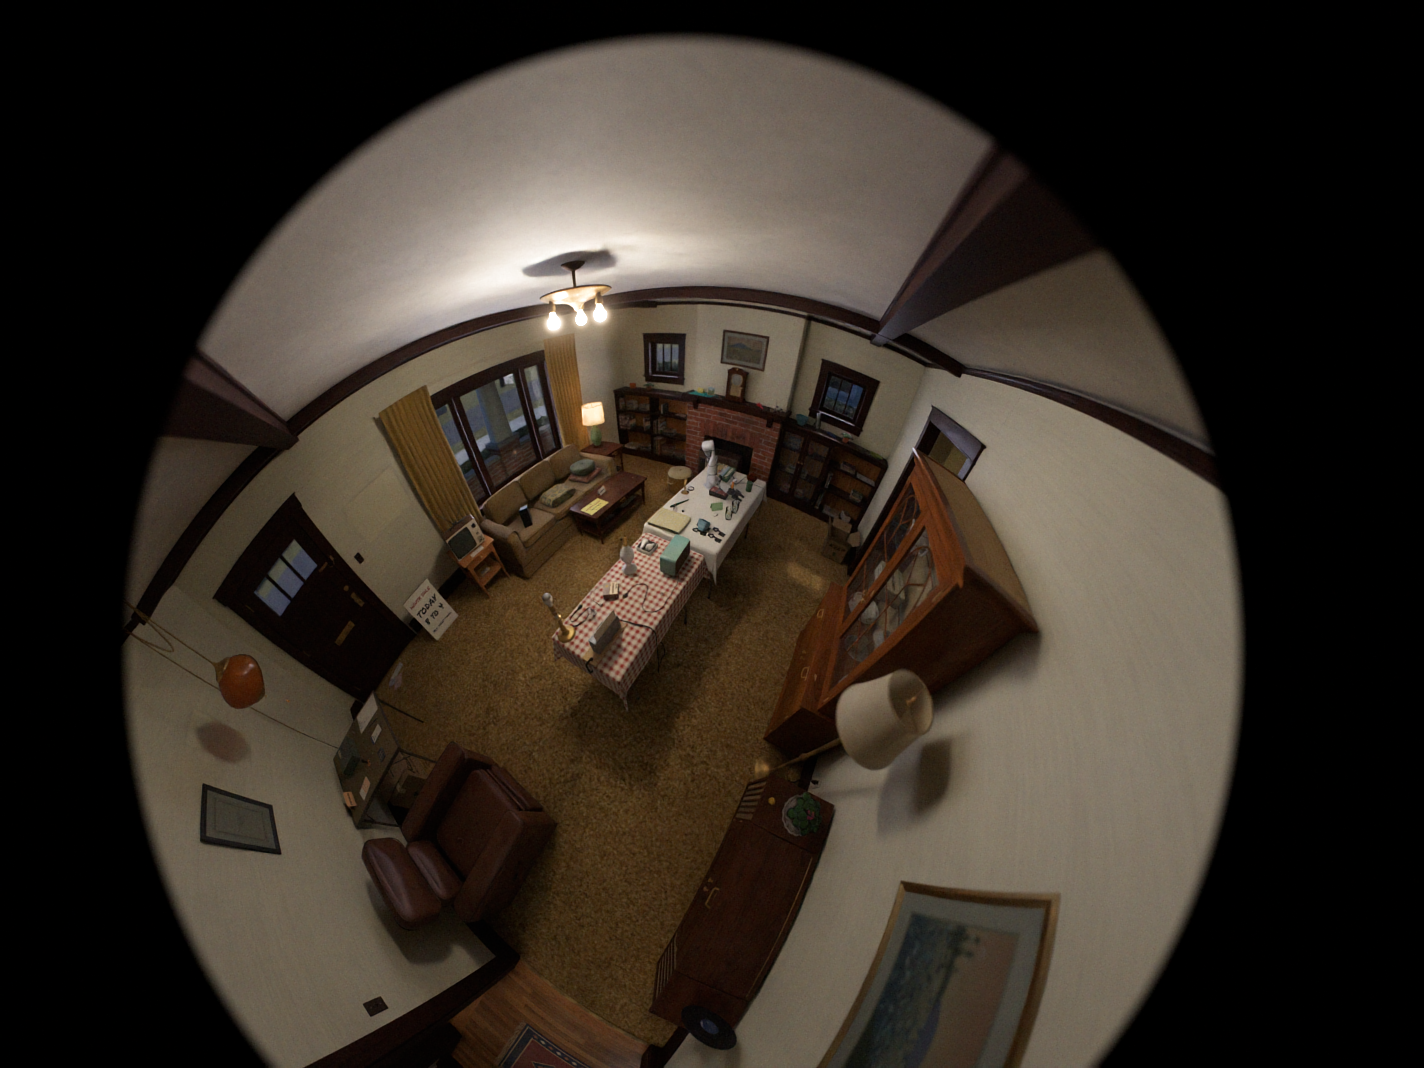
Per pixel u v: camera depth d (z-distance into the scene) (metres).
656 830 1.812
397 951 0.538
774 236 0.364
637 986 1.216
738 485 2.742
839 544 3.081
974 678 0.675
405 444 1.478
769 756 2.075
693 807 1.904
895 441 2.483
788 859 1.164
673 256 0.668
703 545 2.194
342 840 0.744
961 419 0.958
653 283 1.278
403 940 0.629
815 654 1.647
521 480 2.788
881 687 0.755
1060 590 0.329
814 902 0.977
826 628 1.752
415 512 1.992
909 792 0.805
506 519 2.828
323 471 0.871
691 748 2.133
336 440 0.861
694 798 1.945
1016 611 0.429
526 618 2.693
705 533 2.265
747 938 0.968
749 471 3.709
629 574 2.007
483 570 2.780
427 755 1.901
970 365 0.736
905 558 0.980
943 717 0.786
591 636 1.567
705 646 2.592
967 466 0.890
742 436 3.327
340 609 1.499
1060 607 0.327
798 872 1.127
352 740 1.199
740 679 2.435
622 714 2.244
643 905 1.540
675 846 1.762
